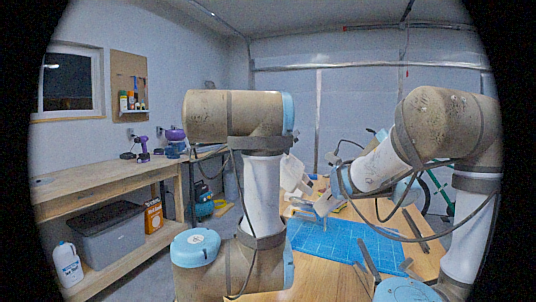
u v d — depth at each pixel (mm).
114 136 2058
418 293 235
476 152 216
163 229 2174
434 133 202
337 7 2678
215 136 316
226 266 342
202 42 3260
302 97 3512
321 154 3517
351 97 3224
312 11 2834
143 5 2214
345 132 3327
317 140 3509
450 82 2662
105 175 1460
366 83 3114
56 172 1483
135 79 2147
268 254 341
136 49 2207
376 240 746
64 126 1590
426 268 582
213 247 345
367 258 533
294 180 523
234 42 3909
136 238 1807
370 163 333
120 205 1892
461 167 245
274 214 351
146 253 1835
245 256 350
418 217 914
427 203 2481
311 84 3429
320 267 622
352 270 603
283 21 3192
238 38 3867
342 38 3203
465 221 215
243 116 308
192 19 2998
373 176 337
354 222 885
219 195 3827
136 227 1798
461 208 247
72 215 1680
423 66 2778
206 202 2872
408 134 234
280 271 351
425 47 2773
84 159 1780
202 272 330
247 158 331
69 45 1603
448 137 196
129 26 2090
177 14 2716
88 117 1780
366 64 3027
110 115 2000
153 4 2339
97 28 1768
